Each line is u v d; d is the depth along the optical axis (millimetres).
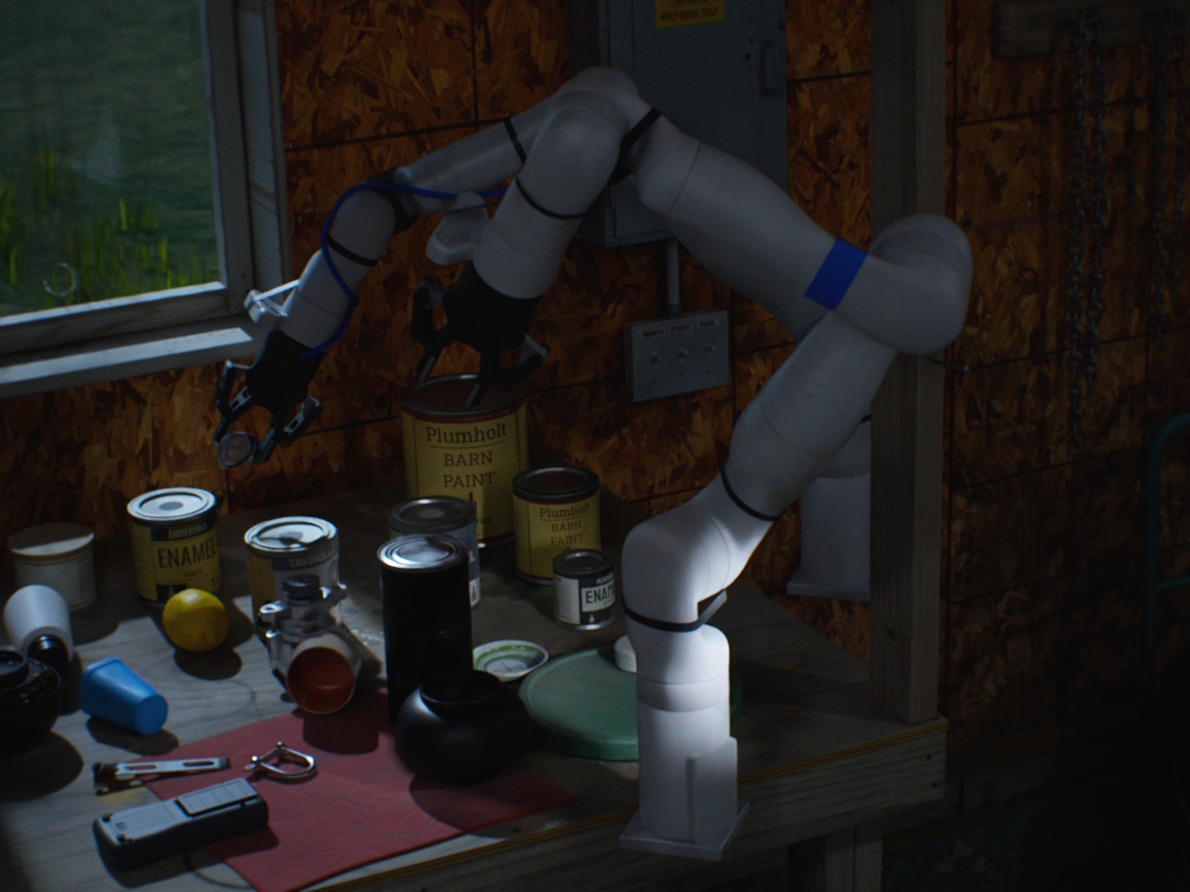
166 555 2958
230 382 2859
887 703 2638
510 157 2812
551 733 2570
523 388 3162
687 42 3287
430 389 3183
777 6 3335
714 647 2297
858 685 2707
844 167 3600
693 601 2254
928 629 2573
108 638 2904
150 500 3016
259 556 2843
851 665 2759
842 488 2902
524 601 2973
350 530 3223
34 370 3142
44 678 2606
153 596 2983
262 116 3192
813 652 2798
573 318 3466
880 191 2462
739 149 3374
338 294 2837
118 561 3144
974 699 4028
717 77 3324
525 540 3013
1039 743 4053
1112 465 4016
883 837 3920
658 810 2349
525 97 3329
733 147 3368
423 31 3231
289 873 2336
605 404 3532
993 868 4004
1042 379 3892
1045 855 4052
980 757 4014
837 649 2803
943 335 1982
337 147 3224
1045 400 3908
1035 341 3863
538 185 1984
